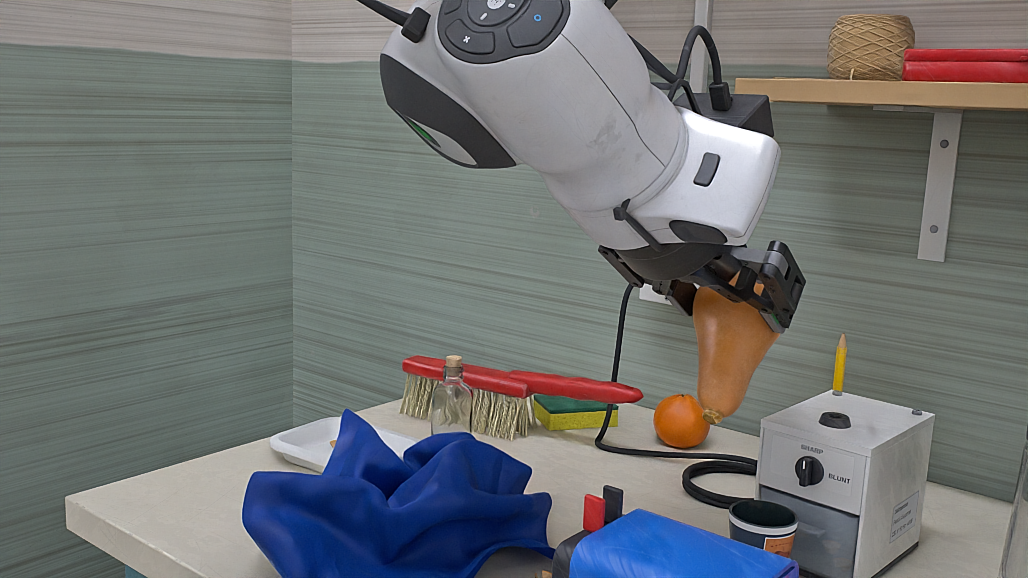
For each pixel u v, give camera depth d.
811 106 0.990
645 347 1.152
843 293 0.993
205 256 1.427
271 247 1.516
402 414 1.078
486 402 1.026
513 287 1.269
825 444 0.709
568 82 0.480
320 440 0.971
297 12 1.470
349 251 1.463
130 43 1.289
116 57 1.277
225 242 1.450
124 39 1.282
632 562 0.474
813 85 0.784
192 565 0.719
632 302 1.156
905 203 0.944
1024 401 0.898
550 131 0.500
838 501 0.707
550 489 0.886
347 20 1.404
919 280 0.944
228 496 0.844
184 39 1.349
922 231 0.932
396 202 1.387
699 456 0.953
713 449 1.006
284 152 1.508
